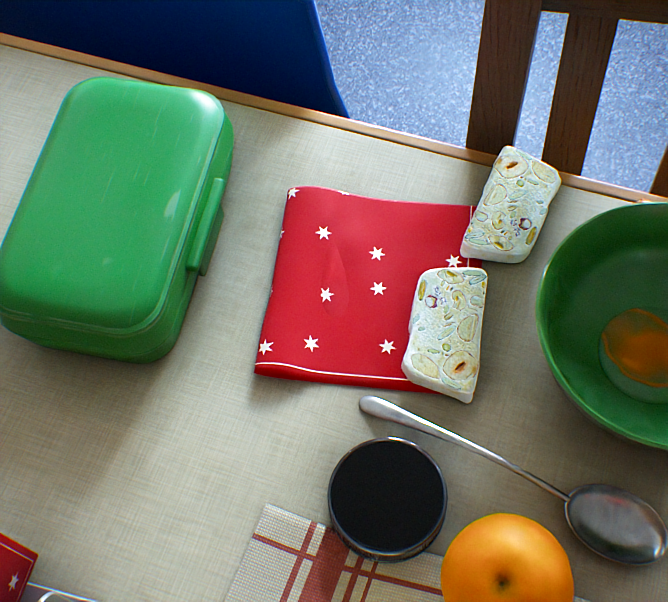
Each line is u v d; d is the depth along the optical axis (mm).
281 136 680
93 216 580
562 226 636
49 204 585
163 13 754
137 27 778
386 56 1658
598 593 528
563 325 580
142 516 559
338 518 531
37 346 613
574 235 563
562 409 578
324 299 612
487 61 619
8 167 678
